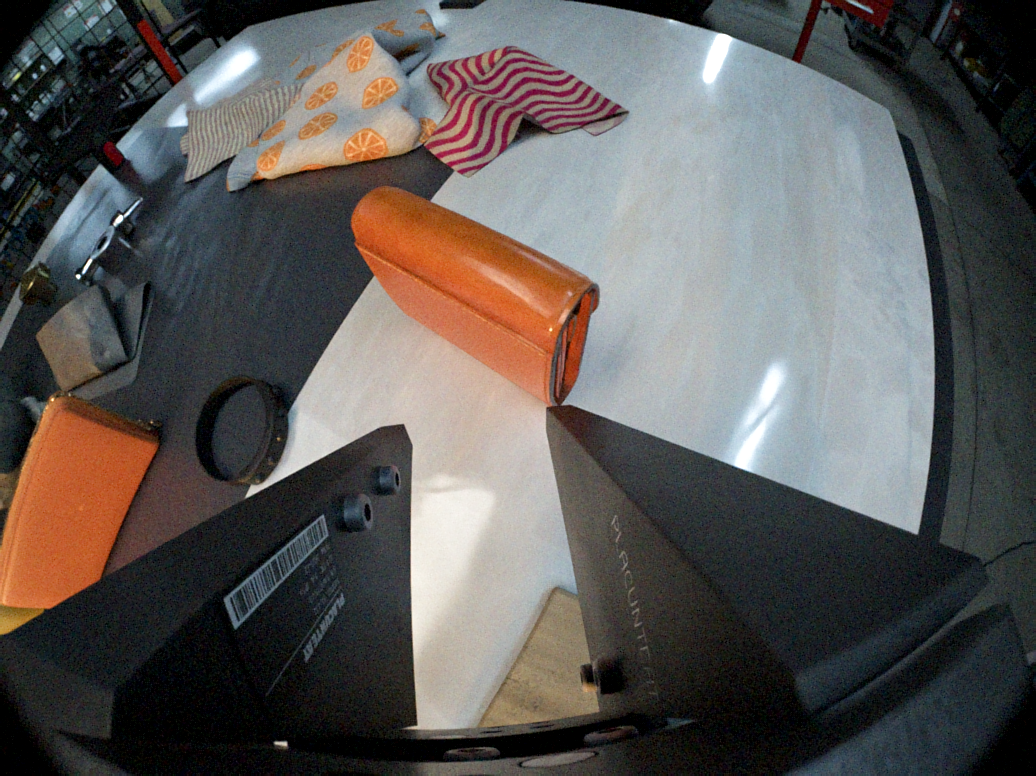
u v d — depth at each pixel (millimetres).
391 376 241
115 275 322
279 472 227
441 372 239
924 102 1718
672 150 291
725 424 214
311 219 296
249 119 363
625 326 239
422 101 344
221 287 284
